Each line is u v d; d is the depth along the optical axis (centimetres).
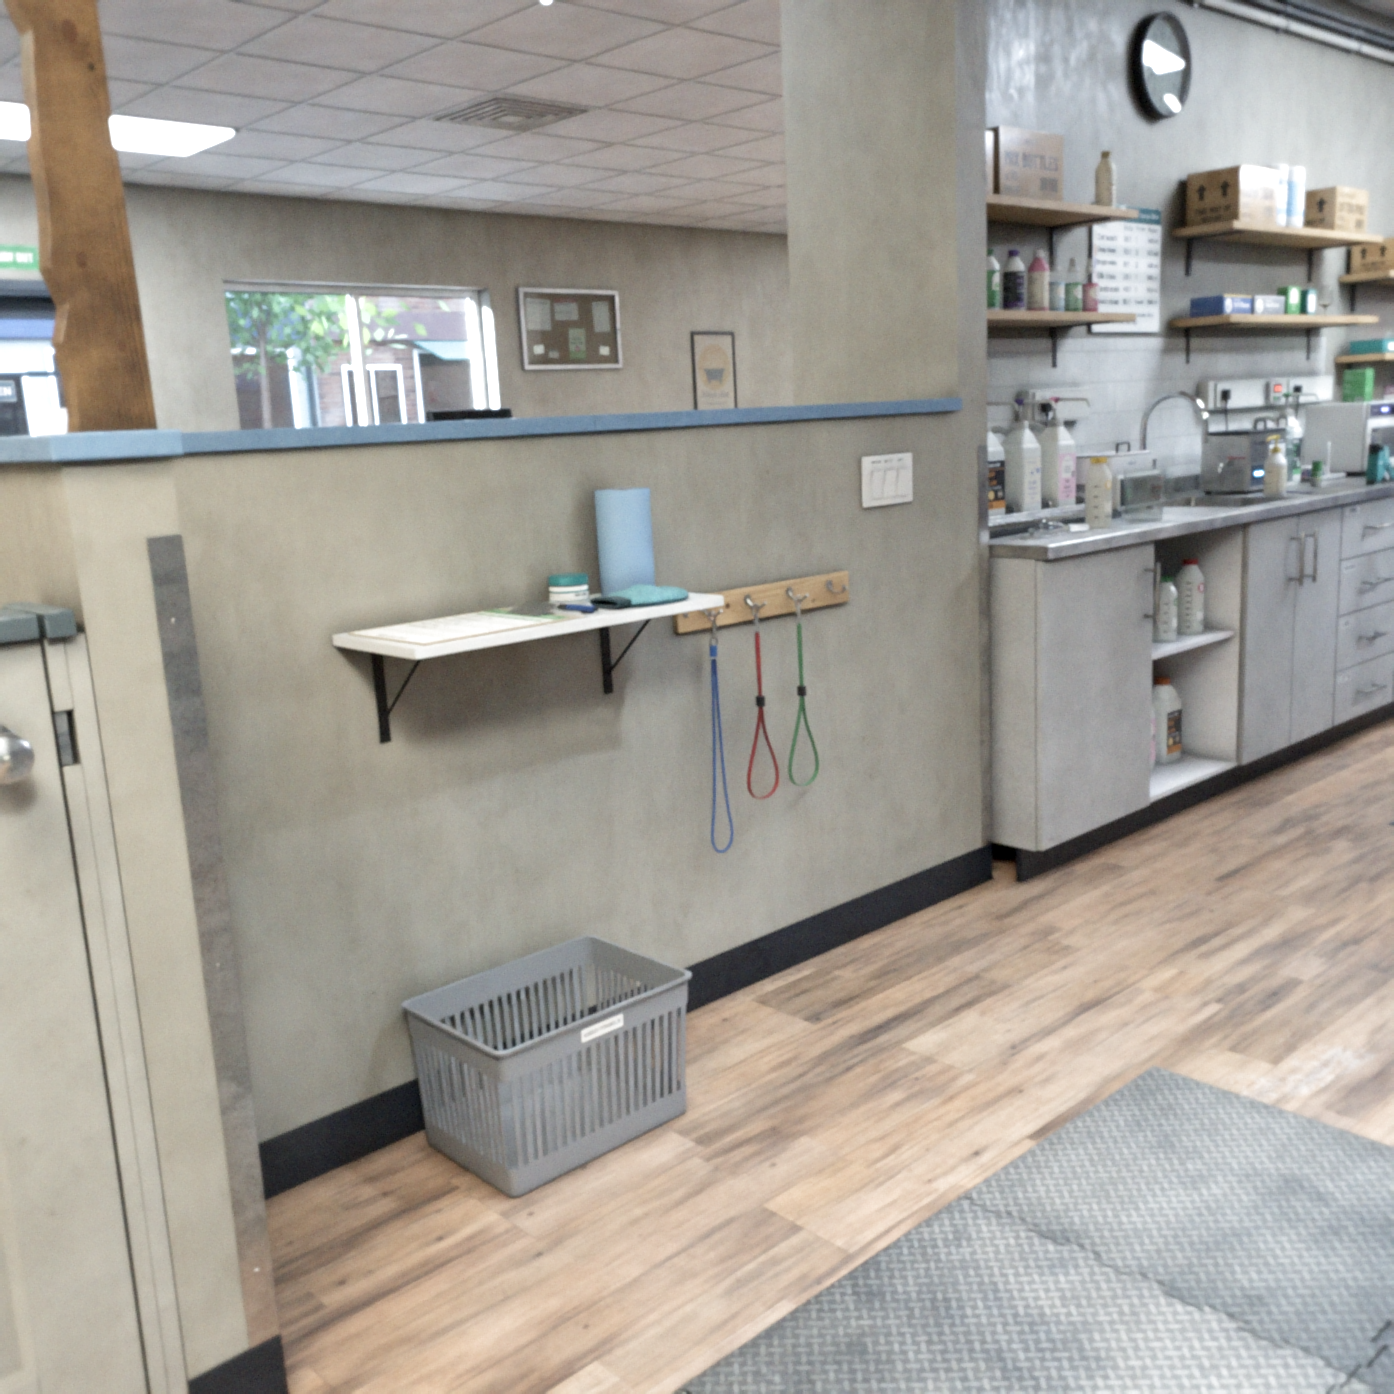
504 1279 207.6
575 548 262.4
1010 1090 256.3
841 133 349.4
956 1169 230.9
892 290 346.0
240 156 722.3
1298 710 453.8
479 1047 224.4
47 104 196.7
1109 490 376.7
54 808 155.4
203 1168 172.6
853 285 354.8
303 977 233.5
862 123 344.1
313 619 227.3
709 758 293.2
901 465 324.2
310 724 229.0
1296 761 471.4
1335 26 531.8
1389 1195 216.5
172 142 677.8
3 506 168.9
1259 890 352.1
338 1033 239.4
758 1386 180.7
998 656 357.6
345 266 874.9
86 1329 165.0
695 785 291.3
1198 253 489.9
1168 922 333.7
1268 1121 239.5
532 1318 198.3
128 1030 164.1
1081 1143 235.2
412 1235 220.2
